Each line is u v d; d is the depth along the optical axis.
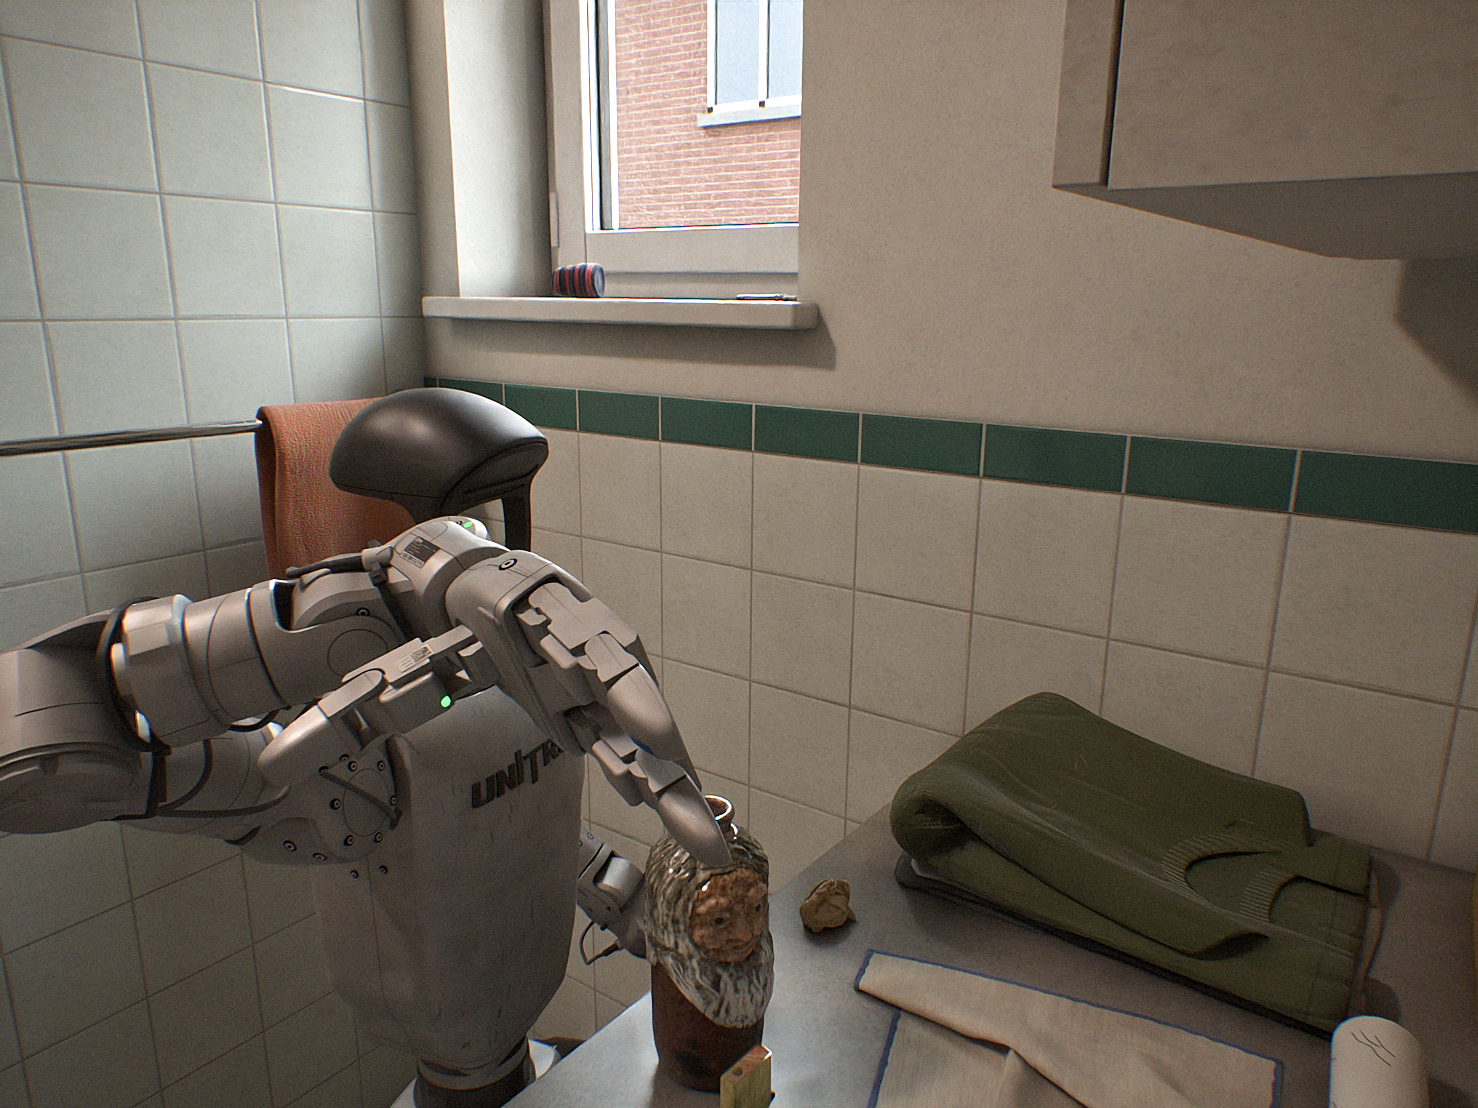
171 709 0.453
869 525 1.206
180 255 1.305
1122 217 0.987
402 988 0.711
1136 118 0.329
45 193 1.177
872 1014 0.728
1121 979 0.769
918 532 1.171
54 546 1.240
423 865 0.673
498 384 1.528
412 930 0.691
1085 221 1.007
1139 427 1.015
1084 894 0.793
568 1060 0.681
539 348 1.476
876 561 1.210
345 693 0.433
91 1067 1.372
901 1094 0.652
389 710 0.431
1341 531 0.924
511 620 0.403
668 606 1.417
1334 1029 0.695
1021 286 1.056
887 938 0.814
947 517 1.146
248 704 0.471
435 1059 0.756
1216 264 0.948
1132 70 0.327
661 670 1.449
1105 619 1.065
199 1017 1.486
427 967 0.699
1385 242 0.598
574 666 0.367
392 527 1.473
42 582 1.236
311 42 1.399
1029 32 1.003
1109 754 0.976
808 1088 0.659
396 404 0.680
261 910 1.540
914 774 0.909
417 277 1.589
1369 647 0.929
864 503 1.205
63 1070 1.343
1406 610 0.906
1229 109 0.314
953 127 1.065
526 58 1.583
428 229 1.563
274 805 0.529
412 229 1.569
